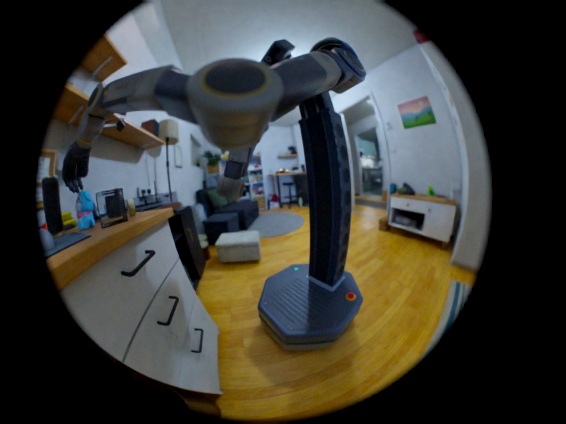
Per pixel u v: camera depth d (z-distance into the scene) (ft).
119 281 0.299
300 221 7.204
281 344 1.029
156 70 0.229
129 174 2.015
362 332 0.874
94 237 0.247
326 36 1.894
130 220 0.645
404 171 3.414
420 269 1.271
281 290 1.729
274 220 8.011
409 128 2.587
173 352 0.297
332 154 1.336
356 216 6.358
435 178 1.873
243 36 2.176
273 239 5.454
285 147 12.461
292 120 10.840
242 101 0.263
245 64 0.260
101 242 0.246
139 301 0.373
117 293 0.239
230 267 3.646
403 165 3.413
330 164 1.379
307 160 1.664
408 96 1.921
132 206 0.807
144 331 0.240
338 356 0.627
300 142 11.927
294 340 0.880
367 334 0.781
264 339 1.275
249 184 11.243
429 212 1.782
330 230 1.506
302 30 1.841
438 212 1.412
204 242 4.260
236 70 0.251
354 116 8.955
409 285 1.151
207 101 0.244
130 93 0.224
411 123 2.394
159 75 0.232
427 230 1.800
